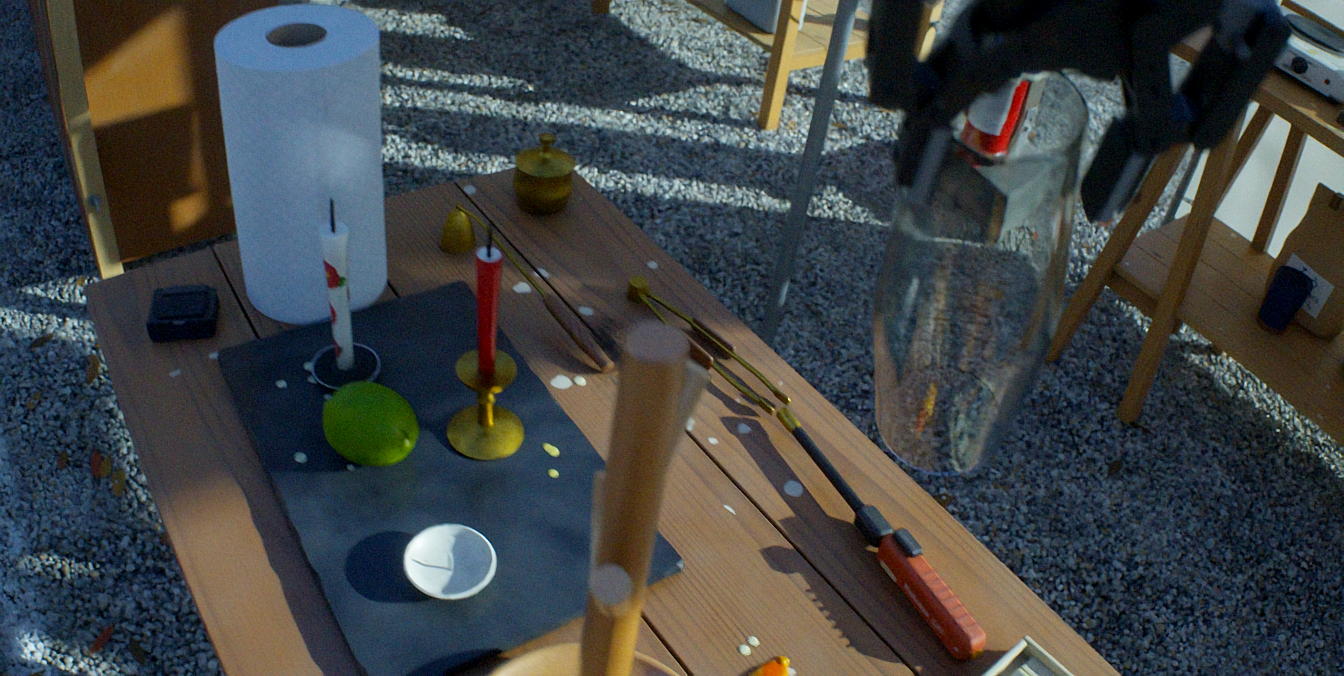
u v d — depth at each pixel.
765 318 1.550
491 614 0.604
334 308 0.701
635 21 3.335
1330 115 1.517
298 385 0.733
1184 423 2.065
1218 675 1.554
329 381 0.731
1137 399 1.992
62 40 1.483
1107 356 2.223
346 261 0.680
